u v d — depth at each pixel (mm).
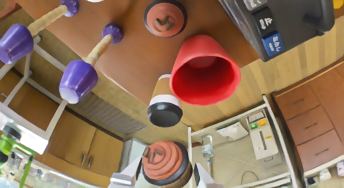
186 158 171
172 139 2050
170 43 279
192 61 299
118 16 236
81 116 1710
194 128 1821
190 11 231
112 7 223
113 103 1510
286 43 124
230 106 1501
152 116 271
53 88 1357
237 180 1441
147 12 200
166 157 162
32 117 1130
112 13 231
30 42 126
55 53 1037
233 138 1586
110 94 1410
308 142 850
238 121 1409
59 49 1012
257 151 1107
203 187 137
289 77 1181
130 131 1908
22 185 567
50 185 1309
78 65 152
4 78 945
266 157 1037
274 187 911
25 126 624
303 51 965
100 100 1463
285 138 1348
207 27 252
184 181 173
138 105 1521
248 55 290
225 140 1766
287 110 1106
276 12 103
